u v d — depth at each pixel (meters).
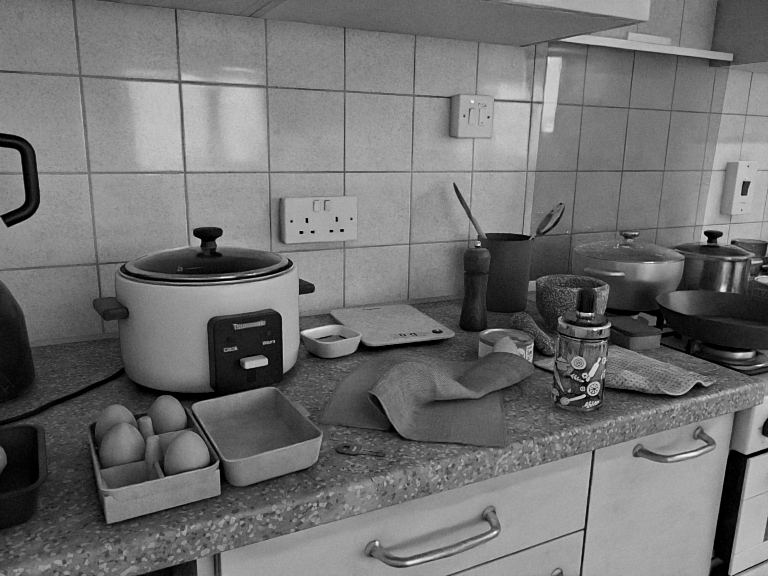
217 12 1.022
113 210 1.024
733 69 1.622
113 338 1.055
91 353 0.979
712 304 1.233
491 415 0.774
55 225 0.990
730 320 1.190
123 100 0.996
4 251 0.966
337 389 0.847
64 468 0.636
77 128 0.975
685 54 1.441
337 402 0.805
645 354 1.021
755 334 1.008
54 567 0.499
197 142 1.061
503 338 0.945
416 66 1.215
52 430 0.718
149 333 0.783
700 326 1.050
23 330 0.812
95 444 0.635
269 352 0.807
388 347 1.033
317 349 0.966
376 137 1.209
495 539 0.777
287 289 0.844
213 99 1.057
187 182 1.067
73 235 1.005
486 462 0.690
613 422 0.775
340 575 0.679
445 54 1.238
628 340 1.037
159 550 0.537
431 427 0.739
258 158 1.114
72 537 0.526
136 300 0.782
